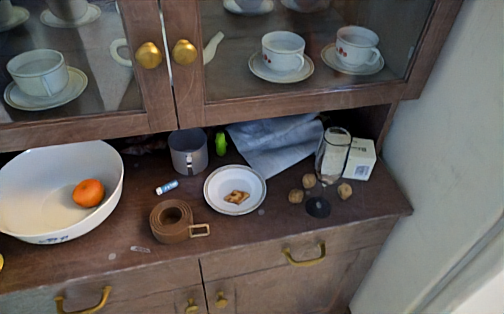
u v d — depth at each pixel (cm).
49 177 76.1
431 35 58.5
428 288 81.0
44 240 61.0
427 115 72.6
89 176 77.7
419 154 77.0
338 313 123.4
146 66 46.2
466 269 68.1
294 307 107.6
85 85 62.0
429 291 81.7
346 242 83.7
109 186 75.4
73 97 59.3
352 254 89.7
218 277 79.8
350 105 65.5
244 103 58.8
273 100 59.9
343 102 64.5
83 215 71.1
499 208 58.7
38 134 53.0
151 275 71.6
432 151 72.7
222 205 73.6
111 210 68.0
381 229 83.5
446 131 67.9
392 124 85.5
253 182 78.8
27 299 66.2
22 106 57.2
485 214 61.5
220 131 89.5
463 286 69.4
